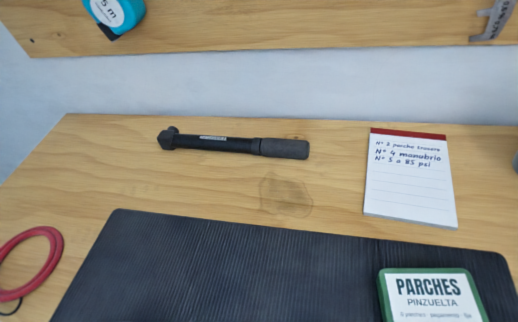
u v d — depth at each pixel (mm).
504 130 424
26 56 550
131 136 541
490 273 302
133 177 473
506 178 373
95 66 535
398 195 372
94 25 446
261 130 500
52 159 533
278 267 341
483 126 434
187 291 338
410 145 422
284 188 416
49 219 442
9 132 776
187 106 566
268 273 338
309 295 316
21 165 535
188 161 478
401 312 272
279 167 442
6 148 849
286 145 430
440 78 416
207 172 456
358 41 383
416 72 417
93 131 569
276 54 443
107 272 368
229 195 422
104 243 397
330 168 426
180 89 536
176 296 336
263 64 461
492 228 335
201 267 355
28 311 353
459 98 434
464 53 382
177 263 363
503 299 285
